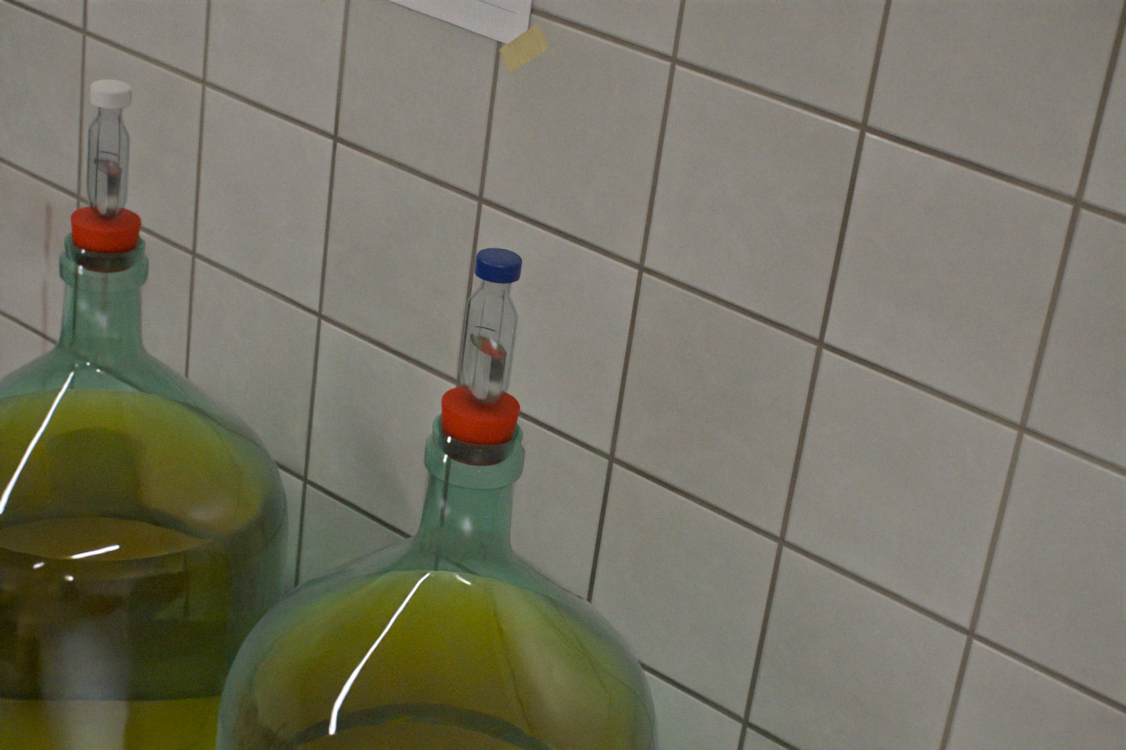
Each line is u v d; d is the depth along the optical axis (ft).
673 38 4.590
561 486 5.146
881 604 4.625
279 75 5.407
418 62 5.088
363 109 5.246
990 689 4.500
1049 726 4.429
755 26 4.448
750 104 4.507
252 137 5.532
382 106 5.202
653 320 4.829
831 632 4.733
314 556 5.808
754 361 4.675
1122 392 4.124
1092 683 4.336
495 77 4.944
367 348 5.459
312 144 5.395
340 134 5.321
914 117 4.261
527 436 5.176
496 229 5.065
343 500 5.671
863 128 4.344
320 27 5.268
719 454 4.806
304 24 5.302
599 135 4.790
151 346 6.029
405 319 5.342
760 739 4.948
